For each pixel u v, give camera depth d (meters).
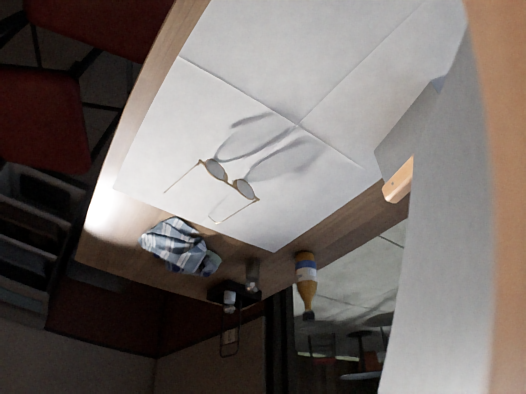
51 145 0.856
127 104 0.441
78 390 1.701
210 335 1.582
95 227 0.695
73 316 1.956
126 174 0.556
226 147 0.510
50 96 0.729
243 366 1.226
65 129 0.819
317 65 0.399
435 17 0.337
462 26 0.341
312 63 0.397
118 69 1.462
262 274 0.866
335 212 0.647
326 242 0.737
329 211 0.643
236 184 0.542
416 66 0.392
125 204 0.626
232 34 0.365
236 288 0.893
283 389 1.064
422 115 0.412
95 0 0.549
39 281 1.850
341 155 0.524
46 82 0.701
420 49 0.372
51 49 1.334
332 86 0.423
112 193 0.599
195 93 0.431
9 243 1.596
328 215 0.653
